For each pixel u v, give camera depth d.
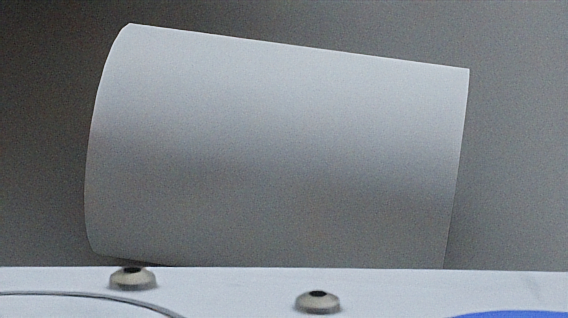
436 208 0.204
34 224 0.243
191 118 0.208
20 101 0.259
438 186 0.203
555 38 0.268
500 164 0.250
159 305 0.102
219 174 0.207
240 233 0.210
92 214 0.213
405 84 0.211
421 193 0.204
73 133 0.254
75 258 0.238
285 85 0.210
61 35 0.268
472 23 0.270
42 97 0.259
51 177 0.248
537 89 0.261
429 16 0.271
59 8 0.273
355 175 0.205
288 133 0.206
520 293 0.108
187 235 0.213
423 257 0.207
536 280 0.113
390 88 0.210
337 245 0.209
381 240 0.207
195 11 0.272
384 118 0.207
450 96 0.209
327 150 0.205
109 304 0.102
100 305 0.102
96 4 0.273
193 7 0.273
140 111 0.209
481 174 0.249
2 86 0.261
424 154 0.204
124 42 0.216
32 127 0.255
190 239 0.213
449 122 0.206
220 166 0.207
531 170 0.250
